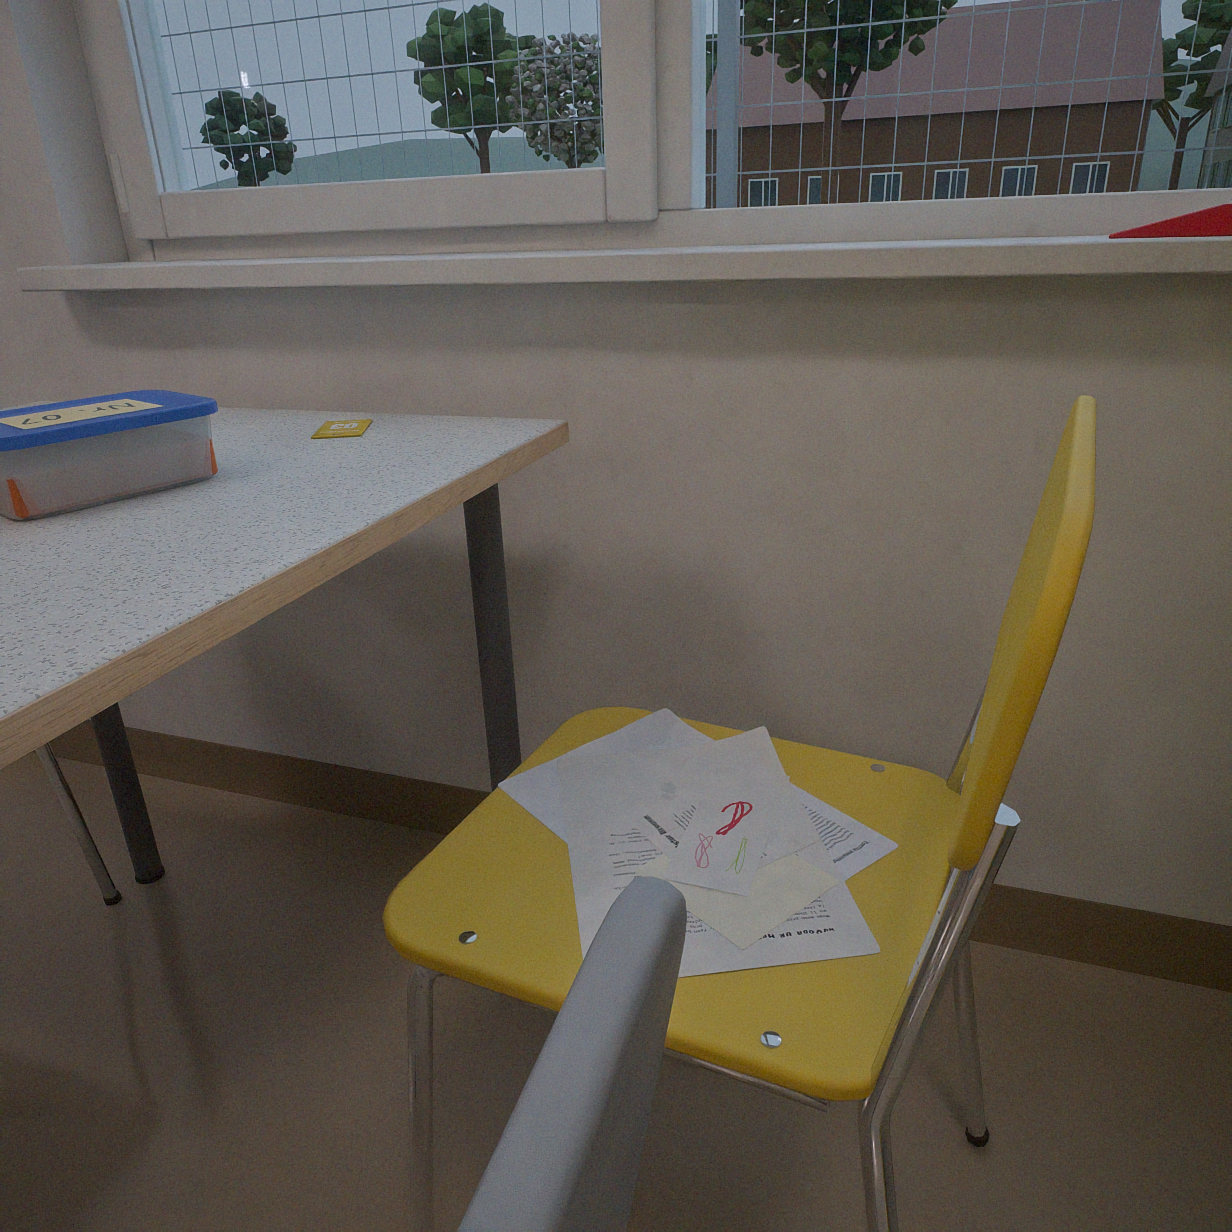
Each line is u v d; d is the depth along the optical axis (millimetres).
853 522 1140
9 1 1263
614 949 177
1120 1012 1178
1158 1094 1068
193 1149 1046
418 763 1535
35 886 1482
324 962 1306
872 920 688
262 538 680
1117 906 1212
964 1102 1010
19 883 1491
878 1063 556
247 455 938
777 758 888
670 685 1316
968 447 1063
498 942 680
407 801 1571
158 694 1687
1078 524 420
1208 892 1165
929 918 688
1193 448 988
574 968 654
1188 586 1040
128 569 627
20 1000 1260
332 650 1505
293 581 630
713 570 1227
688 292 1103
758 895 714
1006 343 1010
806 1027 600
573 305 1156
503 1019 1202
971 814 452
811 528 1161
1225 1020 1161
